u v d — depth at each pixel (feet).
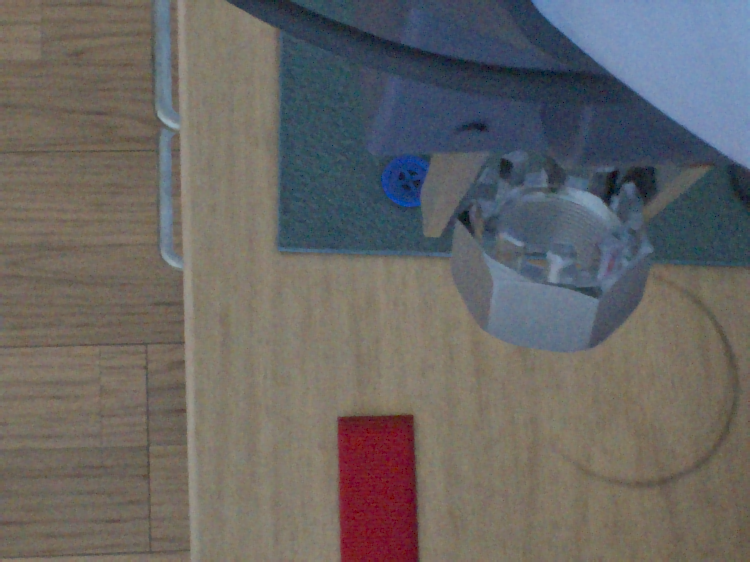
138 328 4.678
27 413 4.556
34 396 4.574
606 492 1.659
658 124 0.864
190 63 1.747
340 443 1.635
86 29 4.952
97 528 4.482
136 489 4.531
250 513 1.603
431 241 1.709
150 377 4.637
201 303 1.664
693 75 0.315
